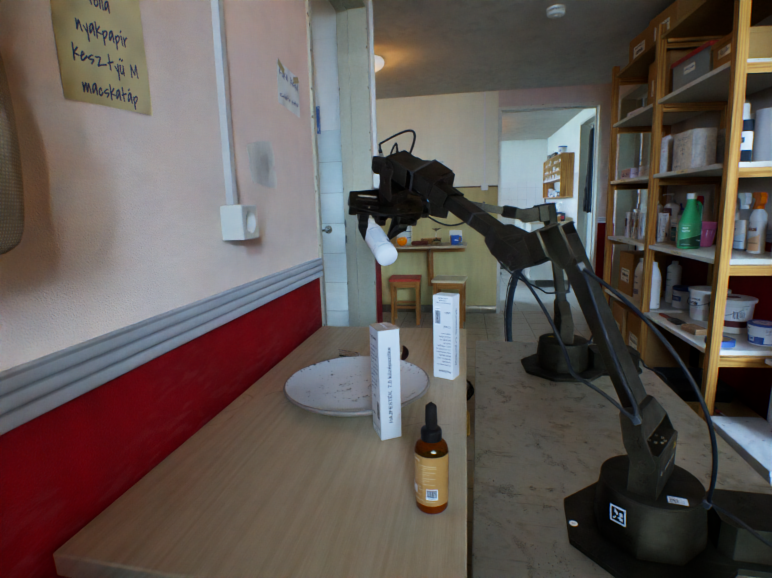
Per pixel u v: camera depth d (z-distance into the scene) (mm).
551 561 545
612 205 3052
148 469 611
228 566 420
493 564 544
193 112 713
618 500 547
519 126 6219
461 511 490
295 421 716
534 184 7624
